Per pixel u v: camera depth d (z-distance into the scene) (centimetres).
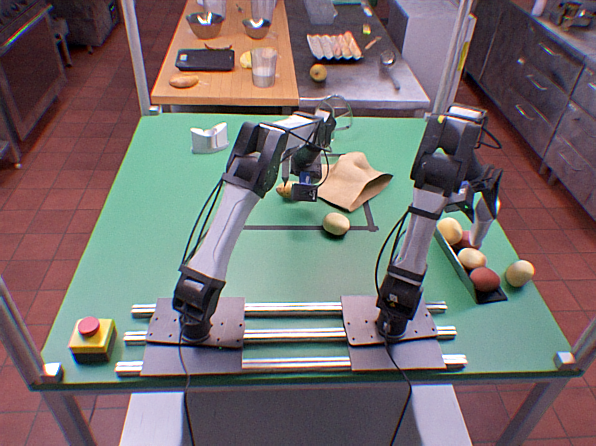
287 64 231.1
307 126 108.7
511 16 353.8
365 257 124.3
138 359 97.1
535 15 322.5
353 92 210.7
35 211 264.7
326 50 243.0
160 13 544.0
